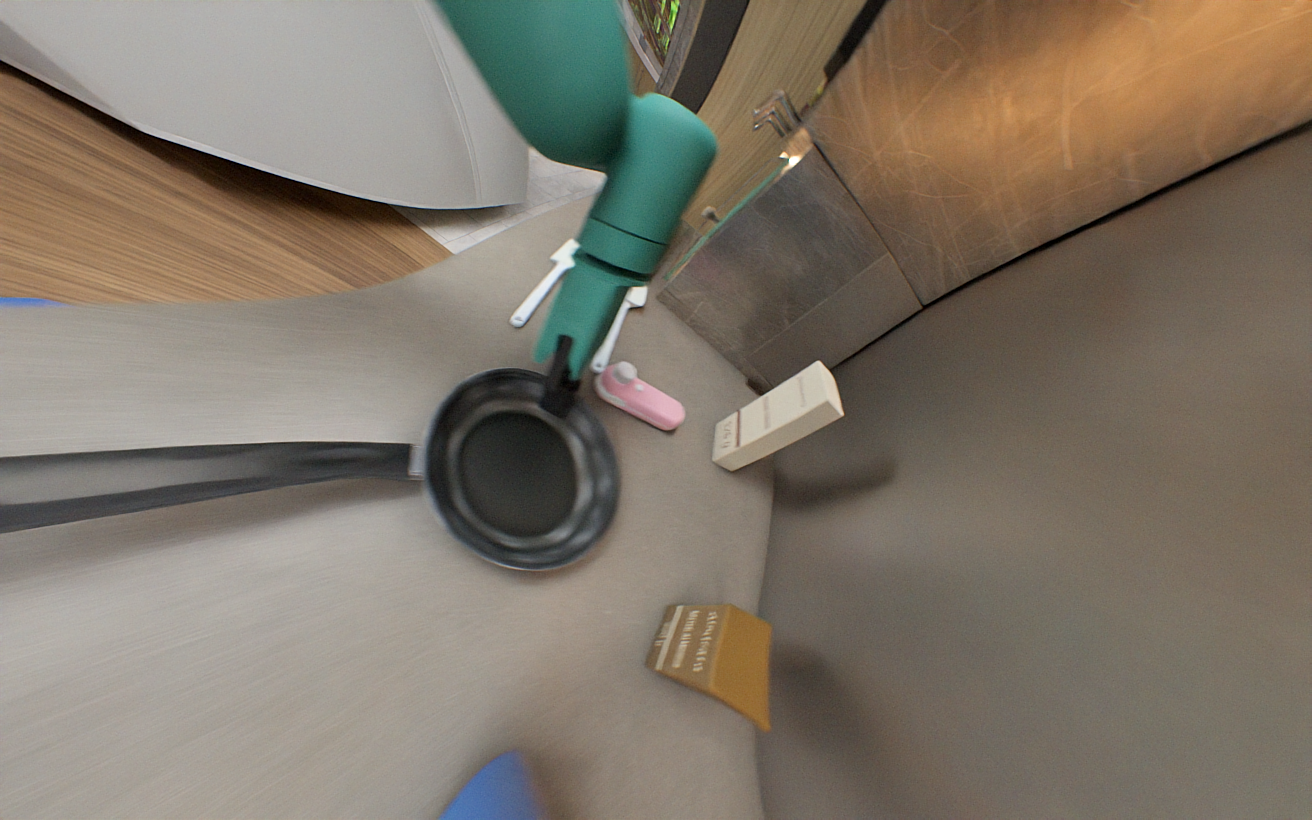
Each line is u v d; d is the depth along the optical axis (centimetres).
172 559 17.3
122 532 17.3
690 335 63.5
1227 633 21.2
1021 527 25.3
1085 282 34.4
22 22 82.8
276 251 97.2
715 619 25.8
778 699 30.4
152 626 16.6
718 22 68.1
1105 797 20.8
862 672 26.8
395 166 111.8
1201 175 36.5
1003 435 29.3
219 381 20.4
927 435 35.2
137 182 93.2
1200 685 20.8
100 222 86.3
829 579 34.7
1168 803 20.3
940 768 23.2
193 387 19.9
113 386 19.2
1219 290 29.6
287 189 109.2
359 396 22.9
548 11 11.2
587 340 25.6
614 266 26.1
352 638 18.0
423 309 30.1
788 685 30.3
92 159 92.4
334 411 21.7
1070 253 37.5
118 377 19.4
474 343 33.2
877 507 35.8
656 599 32.3
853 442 46.9
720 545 42.5
